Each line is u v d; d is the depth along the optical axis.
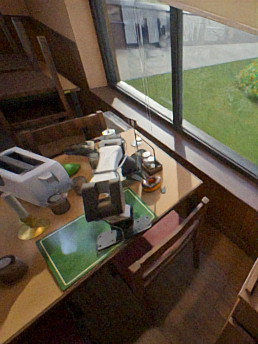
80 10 1.619
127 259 0.985
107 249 0.778
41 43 1.300
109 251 0.774
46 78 1.563
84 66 1.817
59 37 1.801
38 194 0.801
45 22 1.891
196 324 1.160
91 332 1.044
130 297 1.190
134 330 1.085
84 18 1.664
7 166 0.846
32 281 0.660
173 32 1.265
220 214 1.552
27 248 0.727
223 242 1.579
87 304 1.125
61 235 0.781
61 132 1.167
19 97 1.376
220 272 1.404
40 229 0.778
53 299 0.637
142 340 1.062
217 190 1.434
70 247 0.756
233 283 1.369
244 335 0.677
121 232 0.788
